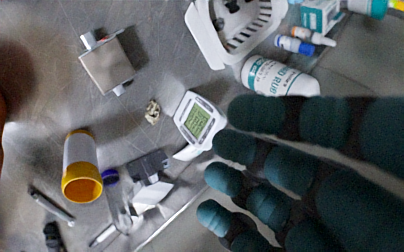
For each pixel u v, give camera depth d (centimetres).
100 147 22.4
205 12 16.4
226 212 7.3
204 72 26.5
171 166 34.3
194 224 31.7
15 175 15.0
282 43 30.3
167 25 19.1
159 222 33.7
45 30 11.3
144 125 25.2
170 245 31.5
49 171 18.5
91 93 18.0
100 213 29.2
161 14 17.8
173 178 37.0
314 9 28.0
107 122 21.2
